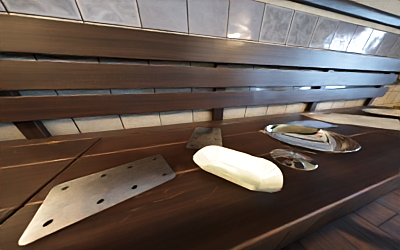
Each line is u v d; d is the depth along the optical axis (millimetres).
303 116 636
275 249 357
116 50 333
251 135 393
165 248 118
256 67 532
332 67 609
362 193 178
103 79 355
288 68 585
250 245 122
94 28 302
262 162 212
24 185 199
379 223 447
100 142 359
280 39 505
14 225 140
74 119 419
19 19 262
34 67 302
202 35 415
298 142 242
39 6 288
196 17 387
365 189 182
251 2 413
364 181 196
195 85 444
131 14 341
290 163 241
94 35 307
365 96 830
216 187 189
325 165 238
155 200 169
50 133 417
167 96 433
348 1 496
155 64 414
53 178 218
